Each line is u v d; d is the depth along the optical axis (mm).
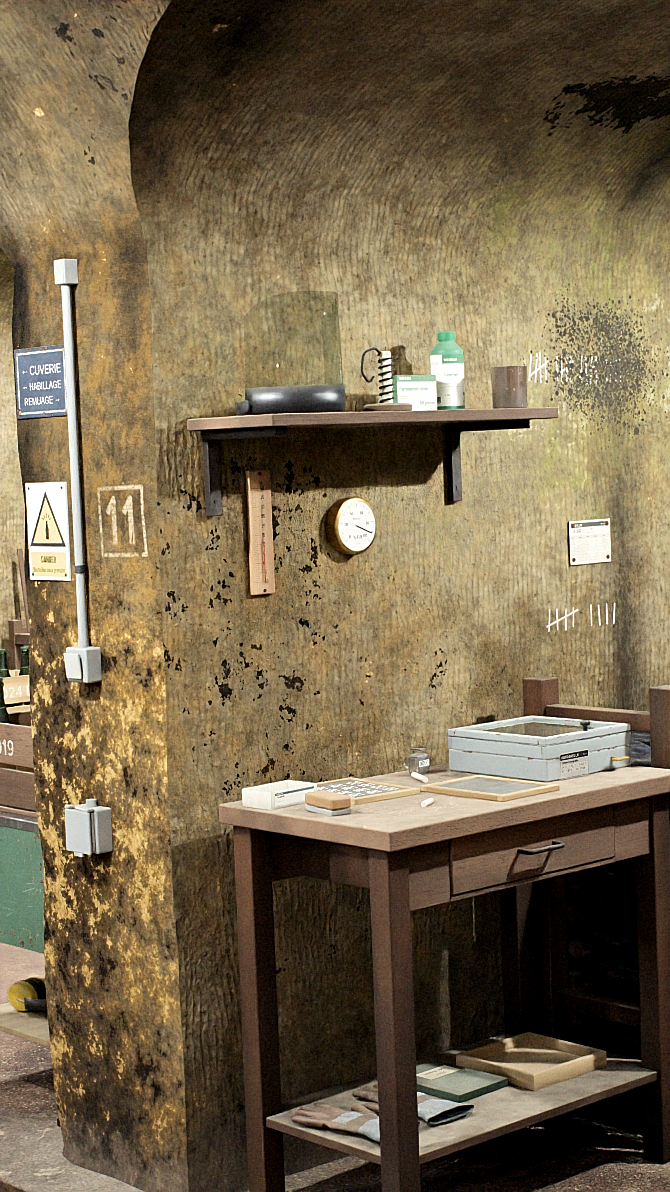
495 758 4425
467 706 4797
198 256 4246
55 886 4578
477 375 4792
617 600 5140
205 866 4308
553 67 4373
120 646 4320
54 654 4505
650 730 4488
